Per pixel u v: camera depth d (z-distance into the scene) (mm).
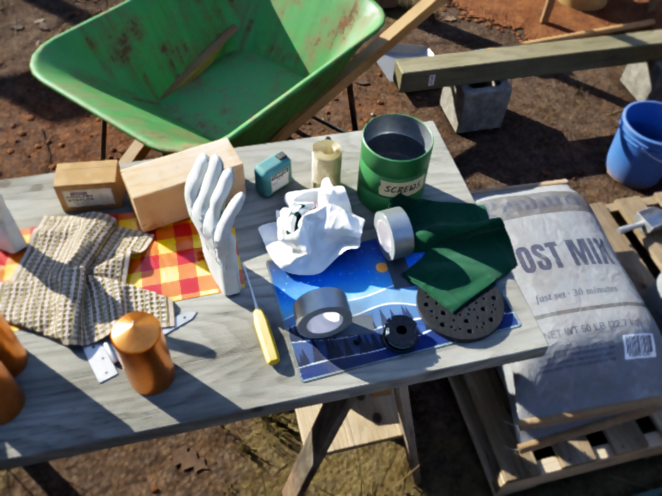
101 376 989
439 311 1076
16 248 1121
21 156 2364
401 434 1472
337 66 1889
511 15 3083
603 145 2520
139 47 1949
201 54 2119
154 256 1140
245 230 1187
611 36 2497
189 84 2084
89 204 1191
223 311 1074
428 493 1646
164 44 2013
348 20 2024
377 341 1047
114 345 879
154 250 1149
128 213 1202
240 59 2179
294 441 1719
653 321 1565
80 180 1157
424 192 1265
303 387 992
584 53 2428
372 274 1132
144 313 910
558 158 2463
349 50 1800
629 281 1631
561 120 2606
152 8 1960
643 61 2536
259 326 1035
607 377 1523
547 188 1939
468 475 1679
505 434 1624
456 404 1806
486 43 2935
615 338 1511
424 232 1172
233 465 1673
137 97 1934
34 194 1225
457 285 1106
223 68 2144
